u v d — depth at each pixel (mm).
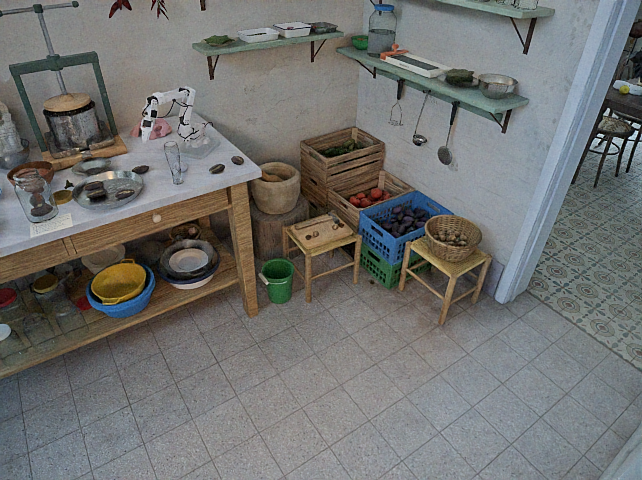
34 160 1757
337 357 2033
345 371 1971
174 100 1646
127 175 1633
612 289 2427
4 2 1548
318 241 2177
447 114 2221
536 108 1800
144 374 1933
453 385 1917
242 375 1943
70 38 1738
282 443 1693
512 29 1766
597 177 3300
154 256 2189
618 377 1949
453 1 1712
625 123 3283
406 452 1671
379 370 1978
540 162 1870
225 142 1907
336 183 2625
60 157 1680
